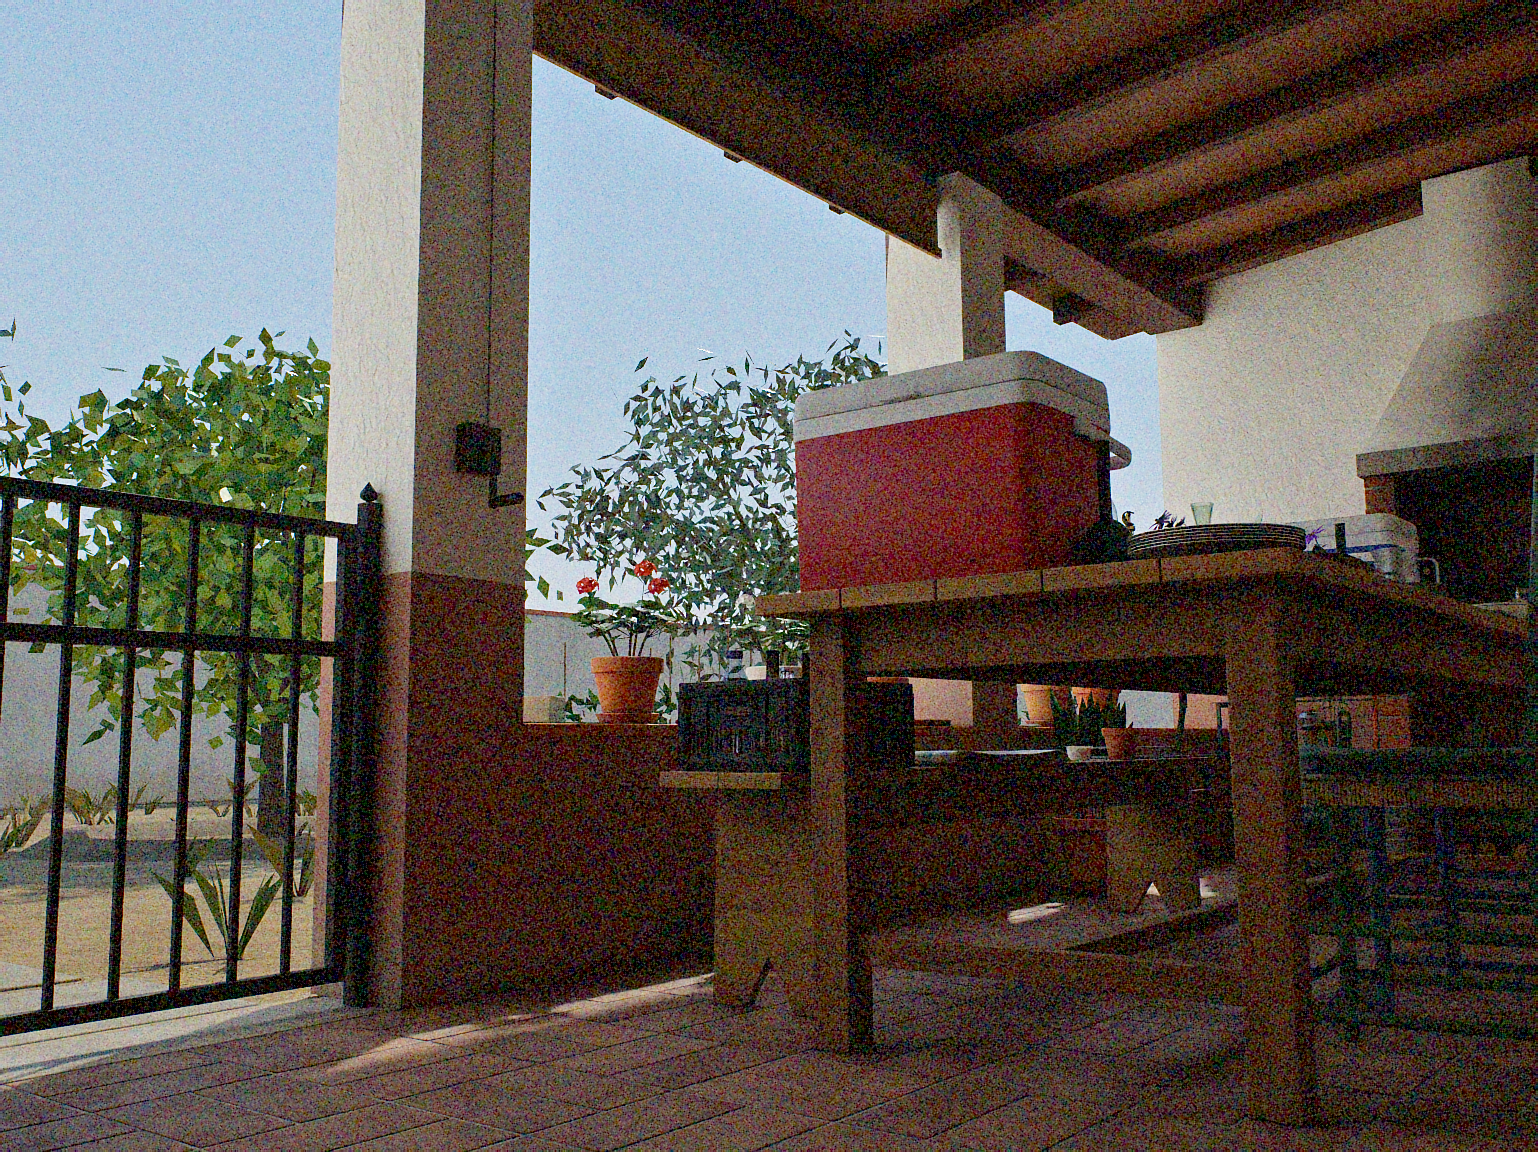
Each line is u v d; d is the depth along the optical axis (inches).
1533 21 166.85
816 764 91.68
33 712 481.17
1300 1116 70.73
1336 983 112.11
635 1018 100.54
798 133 160.23
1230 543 74.89
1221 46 166.41
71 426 284.02
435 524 111.10
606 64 135.43
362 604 110.16
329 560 115.84
